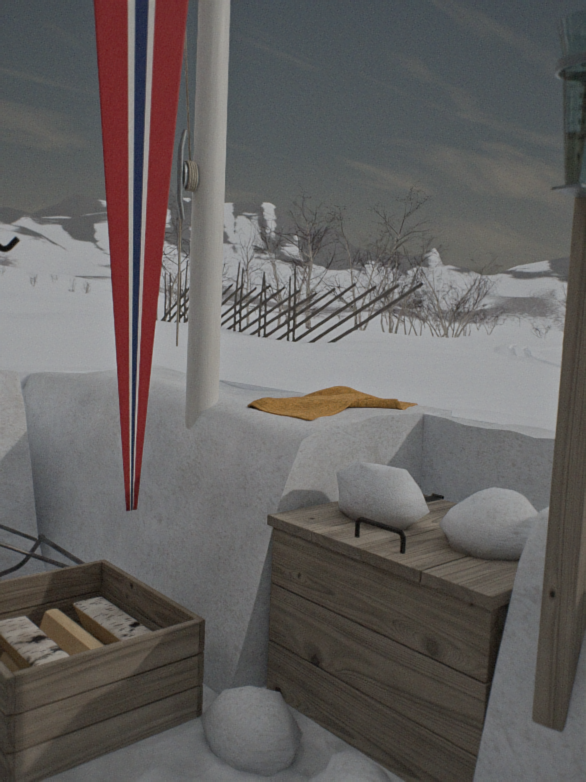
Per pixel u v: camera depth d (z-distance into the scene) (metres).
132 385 1.661
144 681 1.301
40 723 1.175
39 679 1.166
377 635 1.262
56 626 1.473
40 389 2.514
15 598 1.543
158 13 1.607
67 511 2.170
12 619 1.472
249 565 1.529
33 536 2.163
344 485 1.492
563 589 0.980
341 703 1.336
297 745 1.269
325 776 1.105
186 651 1.357
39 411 2.462
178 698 1.356
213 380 1.807
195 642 1.369
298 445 1.523
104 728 1.256
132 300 1.639
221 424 1.725
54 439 2.325
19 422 2.196
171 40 1.635
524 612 1.067
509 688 1.057
